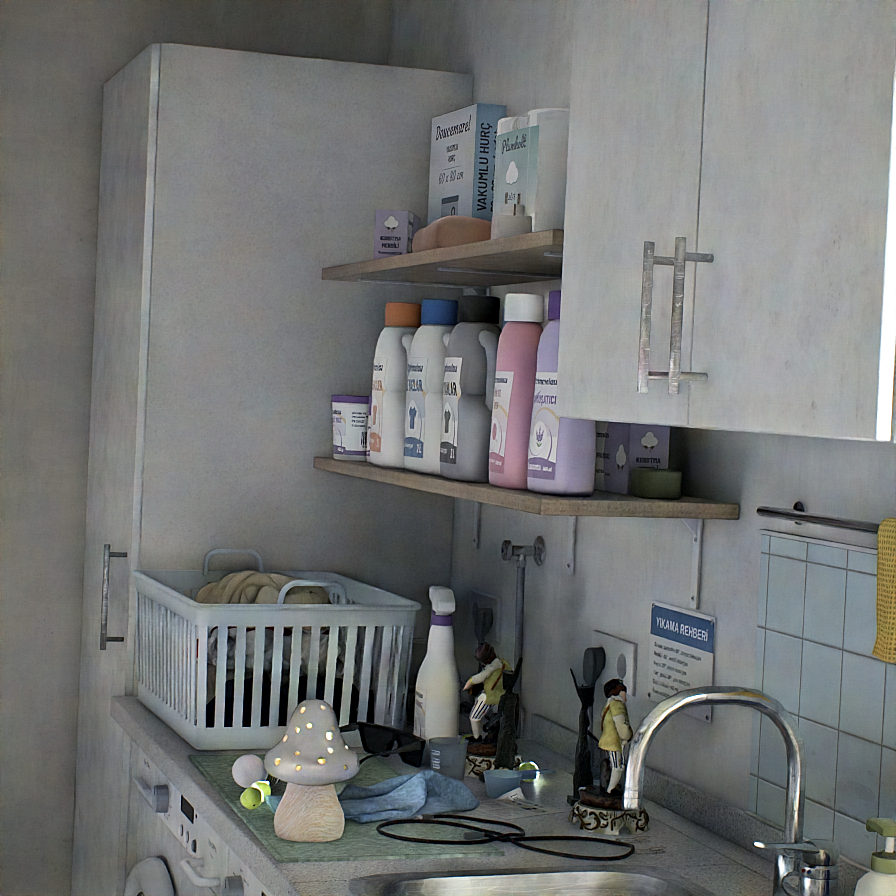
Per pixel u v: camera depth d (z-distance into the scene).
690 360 2.120
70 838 4.187
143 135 3.630
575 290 2.436
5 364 4.101
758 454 2.629
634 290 2.265
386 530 3.767
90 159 4.142
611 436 2.838
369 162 3.725
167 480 3.623
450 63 3.932
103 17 4.138
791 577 2.516
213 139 3.625
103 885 3.771
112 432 3.856
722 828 2.657
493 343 2.935
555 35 3.390
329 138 3.698
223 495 3.659
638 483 2.713
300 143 3.679
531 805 2.805
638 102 2.272
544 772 2.896
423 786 2.762
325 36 4.298
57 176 4.121
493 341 2.937
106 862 3.747
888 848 1.919
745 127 2.014
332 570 3.735
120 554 3.636
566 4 3.346
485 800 2.826
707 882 2.407
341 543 3.738
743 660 2.650
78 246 4.141
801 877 2.209
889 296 1.751
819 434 1.848
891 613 2.185
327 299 3.709
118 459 3.775
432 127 3.698
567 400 2.448
